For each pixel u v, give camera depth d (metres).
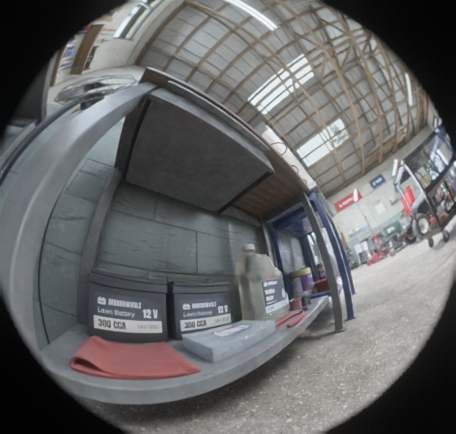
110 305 0.192
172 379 0.086
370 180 4.019
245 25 0.923
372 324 0.237
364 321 0.303
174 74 1.902
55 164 0.056
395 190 2.889
